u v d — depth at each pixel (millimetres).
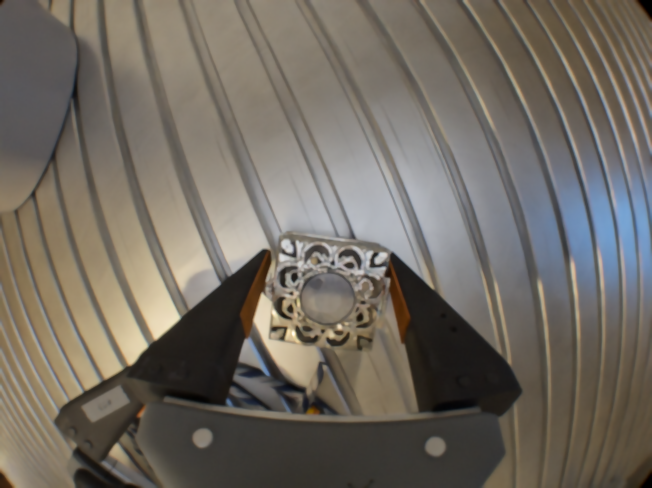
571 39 156
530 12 157
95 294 181
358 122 167
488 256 175
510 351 182
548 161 166
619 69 152
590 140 163
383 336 193
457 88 163
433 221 173
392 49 170
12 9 67
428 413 73
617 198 167
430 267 181
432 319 105
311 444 59
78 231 176
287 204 173
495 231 173
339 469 53
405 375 196
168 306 181
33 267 180
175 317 181
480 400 72
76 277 180
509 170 169
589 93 158
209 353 89
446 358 86
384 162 181
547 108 162
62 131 168
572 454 198
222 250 176
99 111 166
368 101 165
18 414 205
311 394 172
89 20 156
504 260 175
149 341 187
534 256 175
